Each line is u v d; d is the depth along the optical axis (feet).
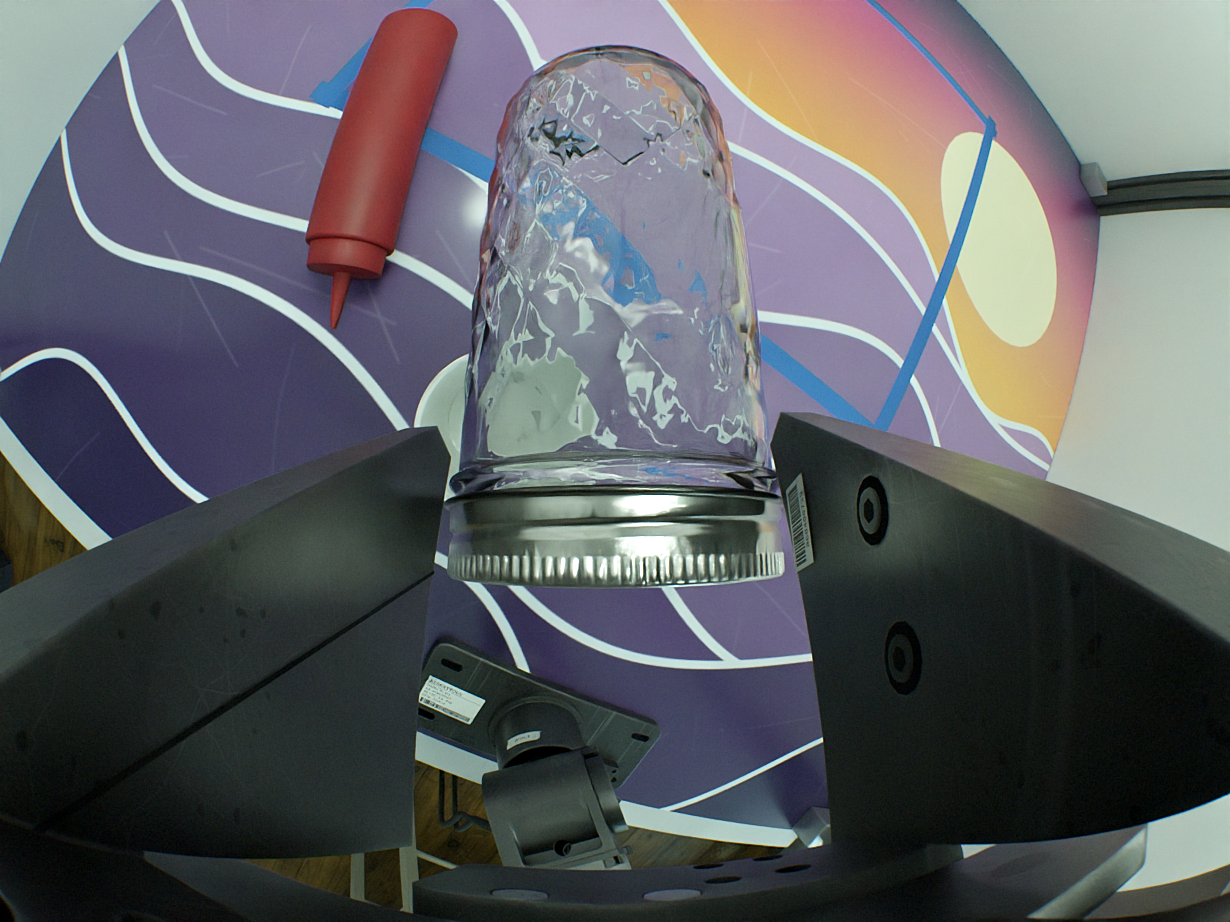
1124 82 0.819
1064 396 1.524
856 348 1.229
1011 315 1.378
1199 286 0.911
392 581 0.231
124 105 0.662
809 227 1.152
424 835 4.074
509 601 1.114
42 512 2.708
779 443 0.311
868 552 0.191
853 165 1.159
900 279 1.238
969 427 1.376
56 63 0.358
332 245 0.775
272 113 0.818
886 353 1.255
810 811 1.462
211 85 0.747
